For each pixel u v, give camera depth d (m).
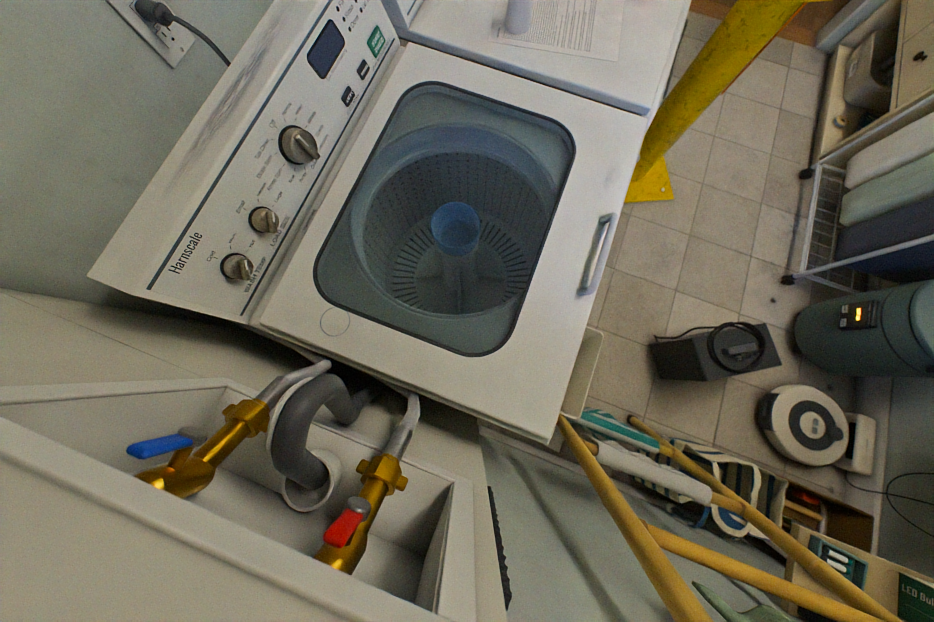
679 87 1.203
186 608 0.140
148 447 0.246
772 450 1.415
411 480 0.403
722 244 1.628
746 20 0.930
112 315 0.557
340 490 0.399
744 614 0.442
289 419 0.302
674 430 1.429
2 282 0.472
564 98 0.686
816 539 0.693
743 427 1.435
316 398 0.321
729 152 1.747
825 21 1.957
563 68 0.740
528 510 0.683
